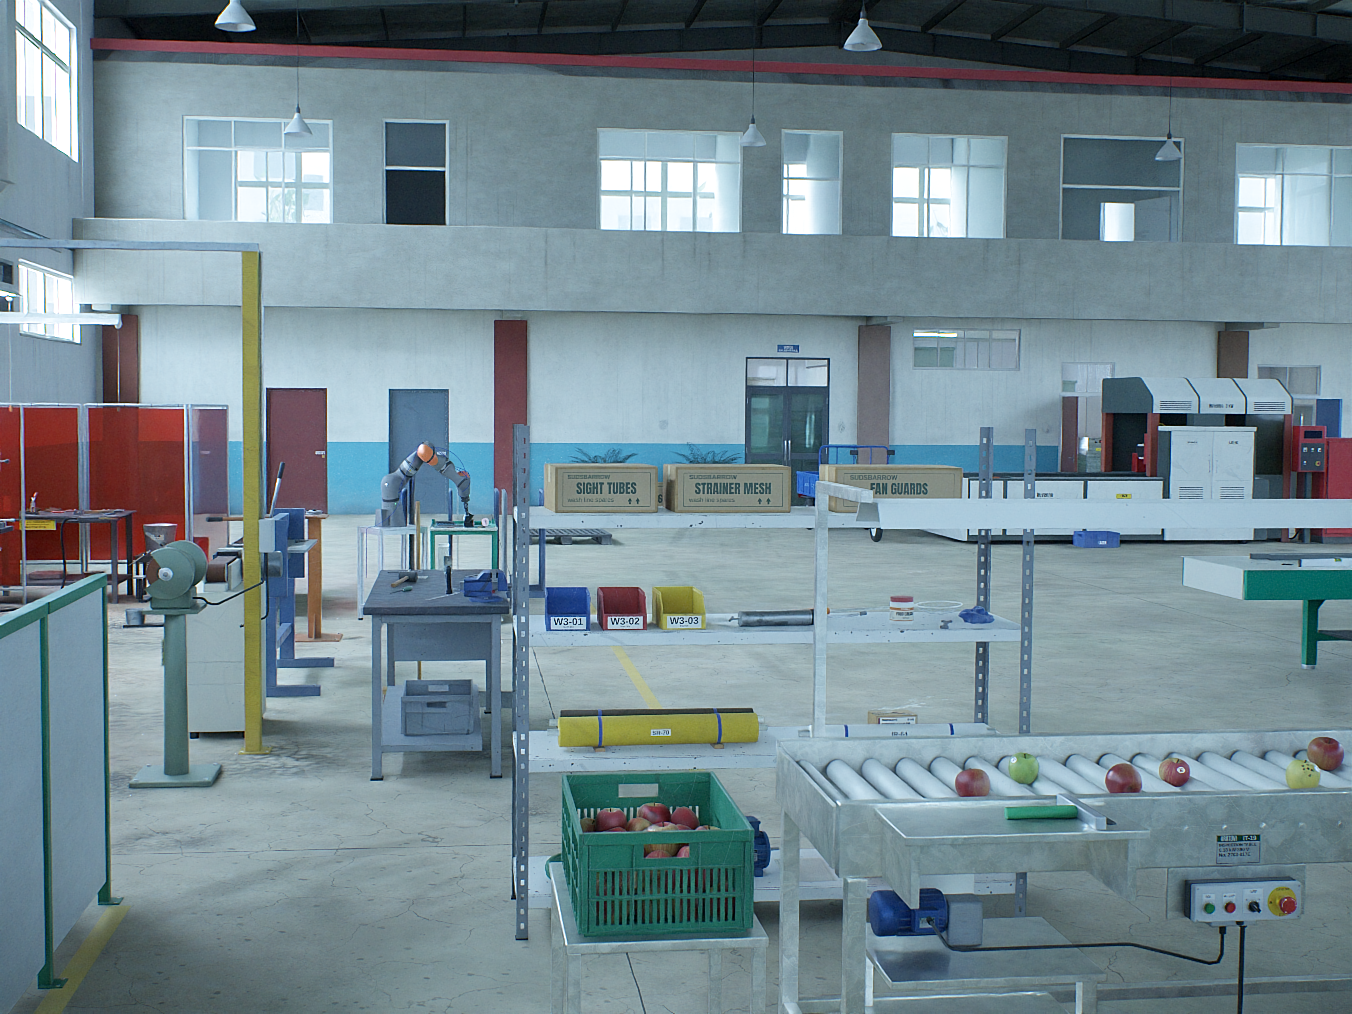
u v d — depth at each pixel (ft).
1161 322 94.427
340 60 87.624
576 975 11.936
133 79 86.302
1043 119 92.828
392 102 88.103
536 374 89.943
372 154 88.124
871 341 91.938
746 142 71.921
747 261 86.007
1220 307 89.539
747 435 91.769
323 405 88.840
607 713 19.268
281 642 34.873
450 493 50.405
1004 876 19.112
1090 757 14.603
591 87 89.433
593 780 13.911
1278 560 36.752
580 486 18.372
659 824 12.937
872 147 91.644
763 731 19.801
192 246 27.301
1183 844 12.350
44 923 16.484
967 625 18.996
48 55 78.221
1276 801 12.429
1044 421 93.857
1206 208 94.386
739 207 90.966
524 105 89.021
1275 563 36.013
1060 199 93.327
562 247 84.713
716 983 14.174
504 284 84.437
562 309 84.897
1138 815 12.290
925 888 14.016
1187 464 73.031
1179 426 72.961
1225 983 14.961
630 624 18.323
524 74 88.925
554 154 89.382
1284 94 94.604
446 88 88.430
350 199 88.110
